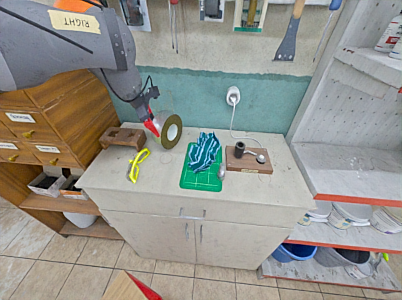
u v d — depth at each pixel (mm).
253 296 1012
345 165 627
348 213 701
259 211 542
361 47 467
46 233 1243
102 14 285
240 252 847
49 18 233
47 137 500
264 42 537
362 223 698
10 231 1246
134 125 781
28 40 223
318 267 1014
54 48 244
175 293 1011
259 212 547
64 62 262
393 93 577
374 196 528
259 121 739
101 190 539
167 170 582
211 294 1013
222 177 540
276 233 648
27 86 259
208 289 1030
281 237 671
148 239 835
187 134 741
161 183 540
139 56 599
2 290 998
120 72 364
